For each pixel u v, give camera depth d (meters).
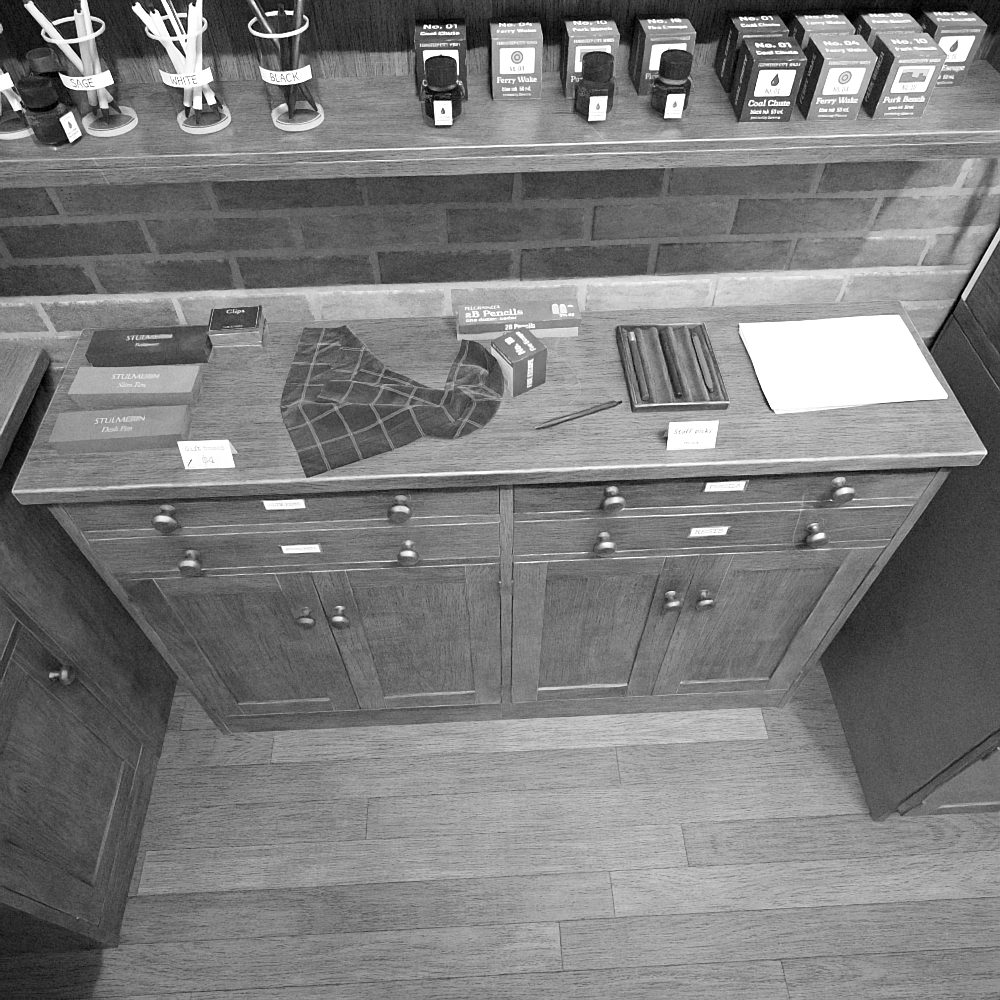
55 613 1.307
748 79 0.832
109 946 1.452
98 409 1.098
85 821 1.388
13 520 1.201
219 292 1.199
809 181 1.096
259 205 1.084
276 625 1.368
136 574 1.208
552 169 0.839
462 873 1.549
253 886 1.536
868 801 1.620
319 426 1.073
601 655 1.522
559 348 1.172
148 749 1.644
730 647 1.522
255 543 1.158
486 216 1.115
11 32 0.888
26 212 1.076
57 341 1.256
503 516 1.134
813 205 1.126
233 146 0.841
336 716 1.683
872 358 1.142
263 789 1.653
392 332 1.197
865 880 1.537
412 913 1.505
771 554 1.251
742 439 1.055
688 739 1.715
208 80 0.821
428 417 1.064
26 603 1.226
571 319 1.163
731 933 1.481
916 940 1.472
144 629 1.341
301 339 1.186
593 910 1.506
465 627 1.406
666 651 1.510
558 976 1.439
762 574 1.310
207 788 1.655
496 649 1.466
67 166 0.811
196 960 1.458
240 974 1.444
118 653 1.524
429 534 1.161
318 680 1.549
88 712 1.401
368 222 1.114
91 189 1.054
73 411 1.096
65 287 1.176
